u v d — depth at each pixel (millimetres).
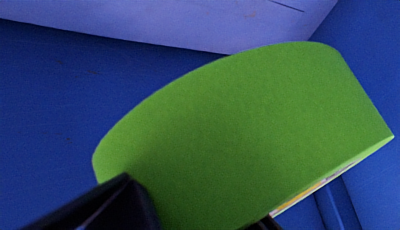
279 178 74
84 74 200
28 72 188
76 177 167
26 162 164
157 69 236
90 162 173
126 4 199
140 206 68
